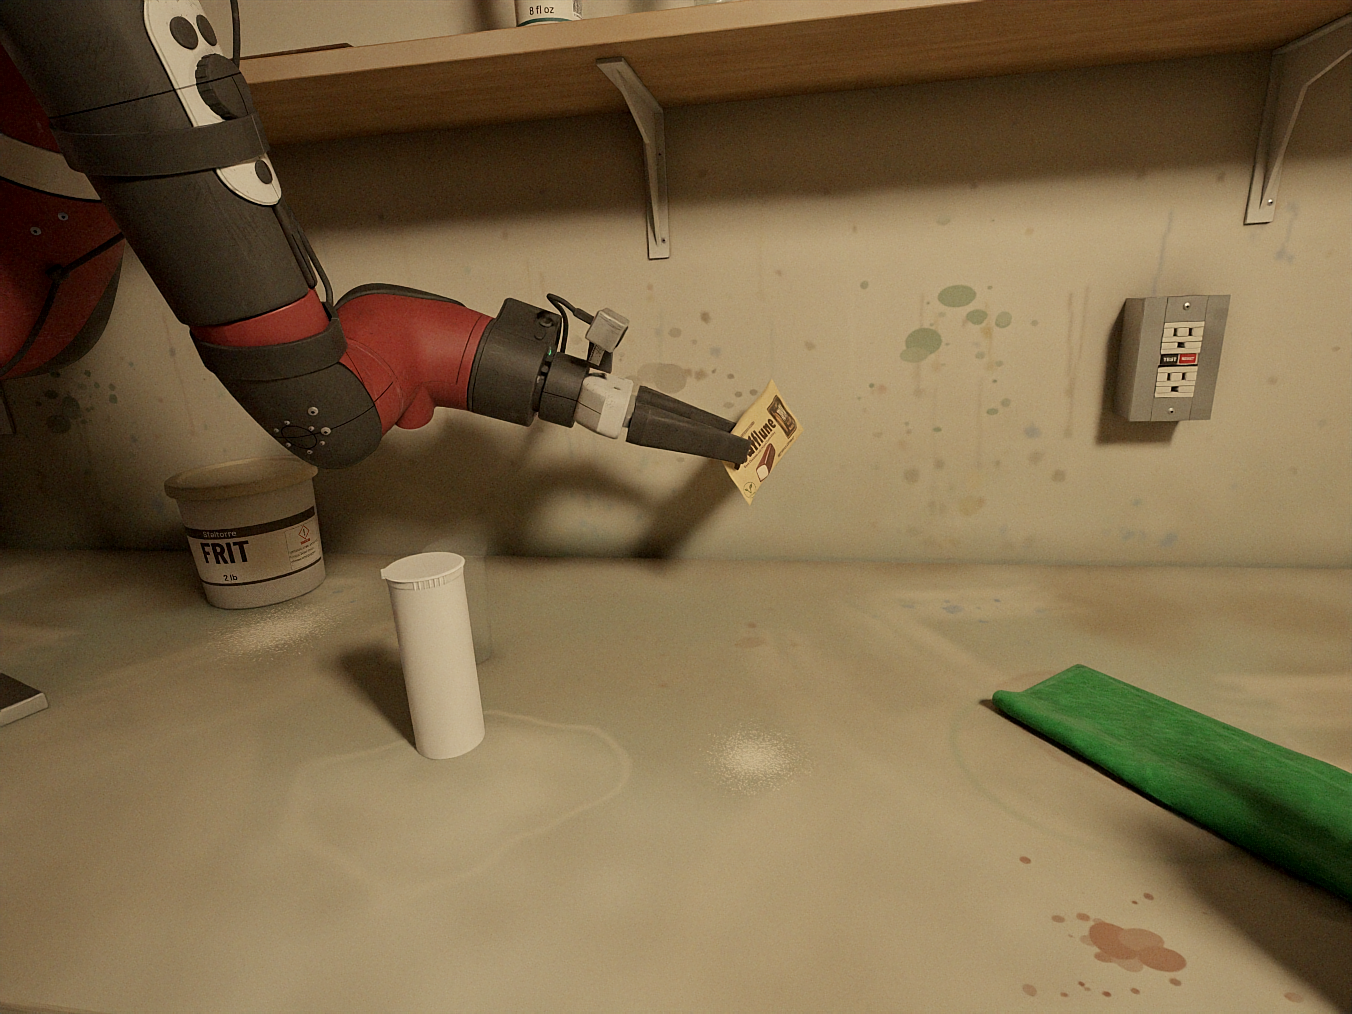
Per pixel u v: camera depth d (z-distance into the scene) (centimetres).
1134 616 65.6
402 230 80.7
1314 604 66.1
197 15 36.8
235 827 44.6
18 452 98.4
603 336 57.0
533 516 88.2
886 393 77.0
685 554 86.2
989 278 72.1
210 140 37.3
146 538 98.9
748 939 35.2
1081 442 75.1
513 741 51.8
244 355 43.2
